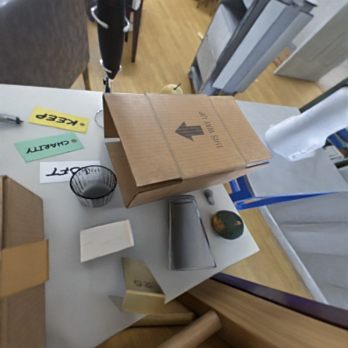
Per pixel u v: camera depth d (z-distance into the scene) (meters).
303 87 2.729
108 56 0.288
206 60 1.547
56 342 0.260
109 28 0.253
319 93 2.807
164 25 2.184
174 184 0.260
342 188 0.677
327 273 1.138
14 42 0.574
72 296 0.284
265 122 0.720
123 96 0.289
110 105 0.272
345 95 0.483
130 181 0.389
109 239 0.297
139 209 0.372
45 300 0.273
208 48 1.527
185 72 1.940
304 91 2.681
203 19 2.602
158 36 2.045
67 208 0.331
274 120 0.747
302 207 1.153
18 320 0.189
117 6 0.235
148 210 0.378
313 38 2.207
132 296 0.184
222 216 0.386
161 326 0.435
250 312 0.293
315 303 0.270
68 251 0.304
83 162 0.377
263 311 0.287
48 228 0.309
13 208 0.211
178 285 0.337
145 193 0.245
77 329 0.271
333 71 3.402
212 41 1.476
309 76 2.787
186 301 0.453
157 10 2.269
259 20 1.102
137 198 0.267
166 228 0.374
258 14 1.156
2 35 0.533
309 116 0.554
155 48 1.932
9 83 0.604
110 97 0.279
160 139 0.275
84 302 0.285
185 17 2.445
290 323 0.249
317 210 1.088
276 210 1.307
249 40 1.200
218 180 0.369
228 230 0.372
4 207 0.202
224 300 0.347
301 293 1.227
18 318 0.189
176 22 2.311
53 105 0.416
